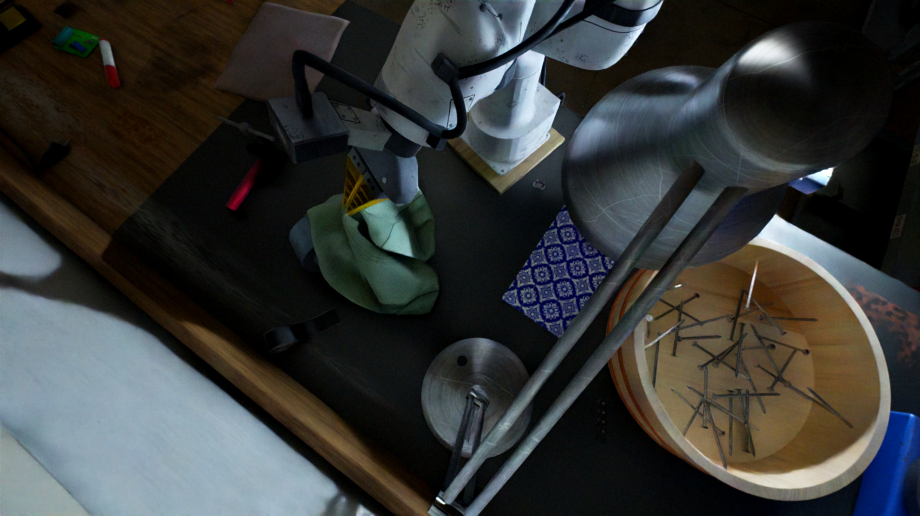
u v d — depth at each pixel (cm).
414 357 50.5
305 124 22.3
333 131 22.9
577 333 16.1
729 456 44.5
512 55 22.6
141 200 58.4
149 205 58.1
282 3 71.8
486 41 21.8
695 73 16.4
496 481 19.5
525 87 44.2
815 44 10.1
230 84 65.0
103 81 66.2
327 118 23.2
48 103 64.8
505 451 46.7
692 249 13.8
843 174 140.0
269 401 40.5
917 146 101.9
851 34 10.1
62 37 68.2
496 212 57.2
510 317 52.1
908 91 146.3
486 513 44.6
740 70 10.7
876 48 10.0
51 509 16.3
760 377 47.3
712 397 46.5
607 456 46.4
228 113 63.6
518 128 51.6
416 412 48.3
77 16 71.5
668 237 17.9
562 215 56.7
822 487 36.5
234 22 70.3
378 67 66.4
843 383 43.4
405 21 22.7
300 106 22.1
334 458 38.7
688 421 45.8
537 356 50.4
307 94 21.3
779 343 47.5
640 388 40.6
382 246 42.5
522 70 41.2
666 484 45.4
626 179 17.4
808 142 10.3
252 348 50.4
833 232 132.5
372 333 51.5
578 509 44.6
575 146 21.1
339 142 23.8
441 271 54.3
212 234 56.4
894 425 44.9
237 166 60.2
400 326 51.8
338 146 24.2
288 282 53.9
